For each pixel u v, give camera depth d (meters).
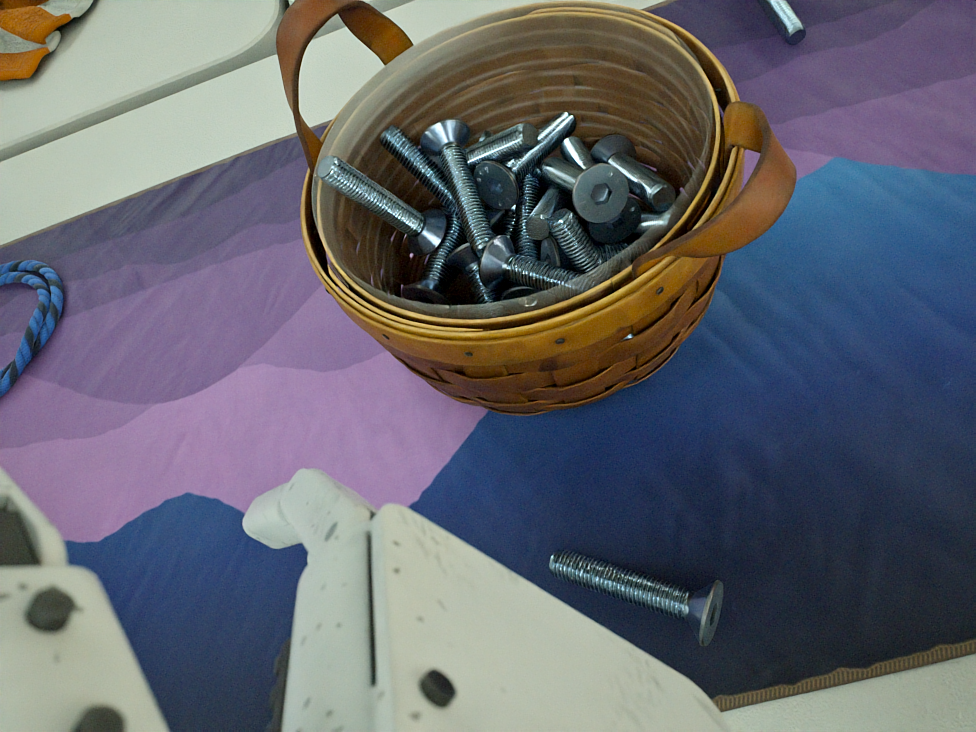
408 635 0.092
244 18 0.602
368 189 0.325
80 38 0.664
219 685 0.331
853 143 0.378
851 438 0.307
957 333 0.316
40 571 0.076
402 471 0.358
